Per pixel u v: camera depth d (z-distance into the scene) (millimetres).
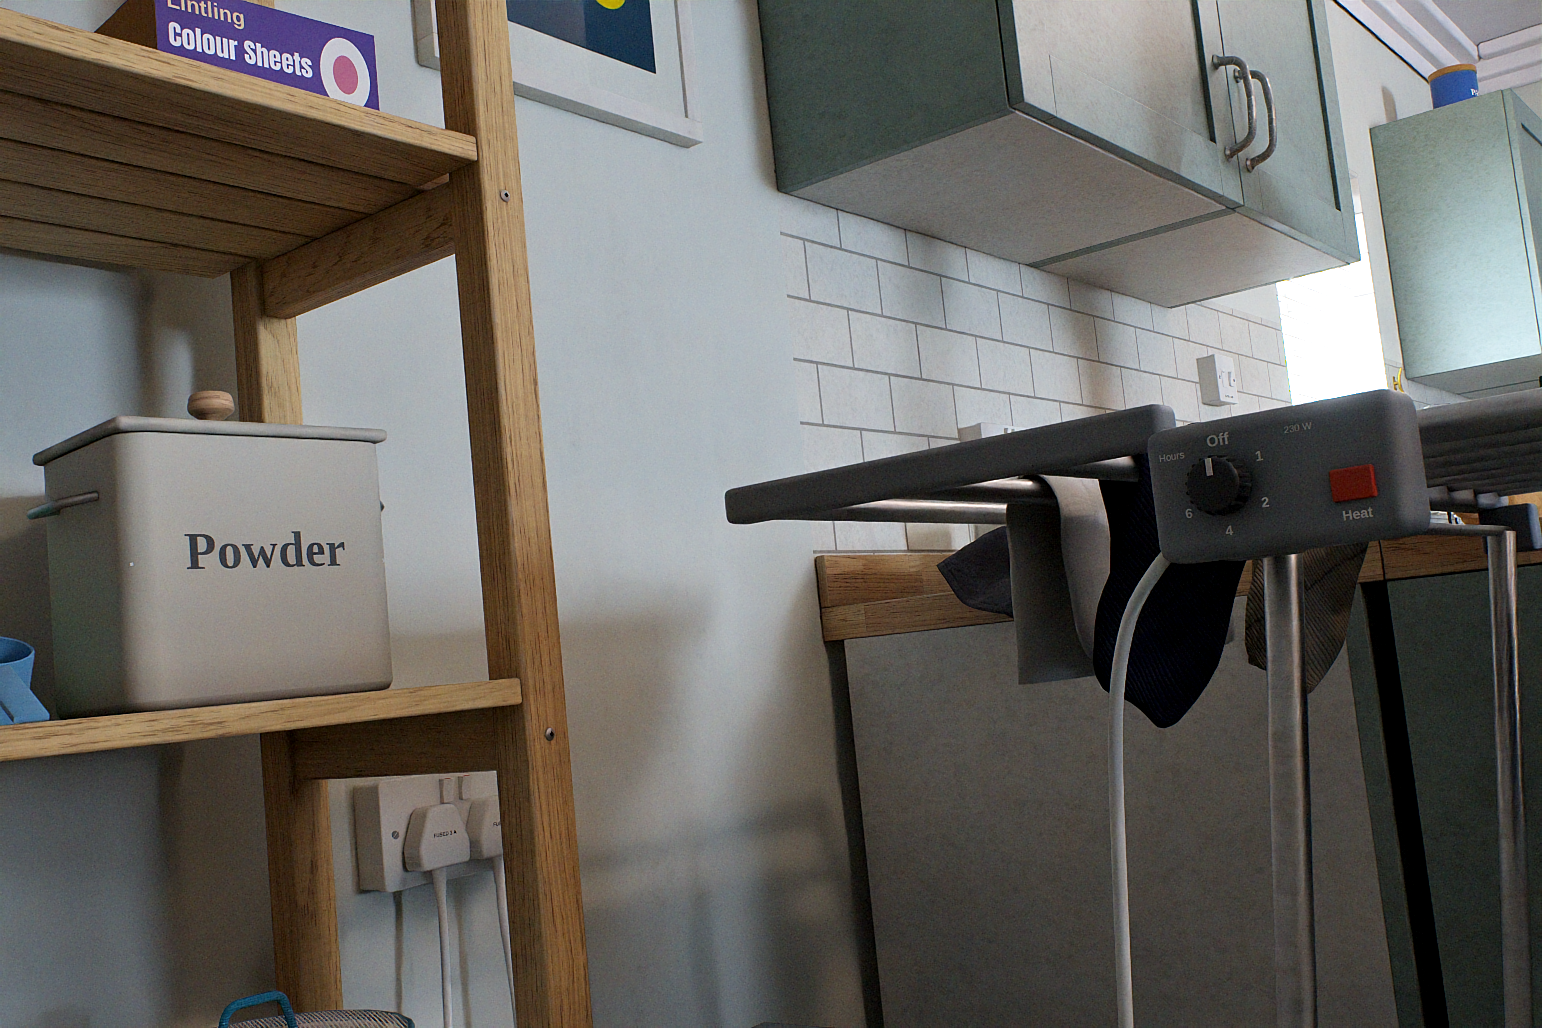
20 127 802
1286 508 639
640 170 1537
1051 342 2206
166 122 814
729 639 1542
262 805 1103
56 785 988
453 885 1227
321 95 836
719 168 1641
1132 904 1424
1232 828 1363
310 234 1031
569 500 1391
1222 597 888
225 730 736
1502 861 1058
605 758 1381
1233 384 2651
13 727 657
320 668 841
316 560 848
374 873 1146
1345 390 3596
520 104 1415
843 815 1651
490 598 908
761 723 1563
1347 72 3649
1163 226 2035
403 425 1253
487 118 929
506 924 1200
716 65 1663
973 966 1535
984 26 1543
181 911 1043
